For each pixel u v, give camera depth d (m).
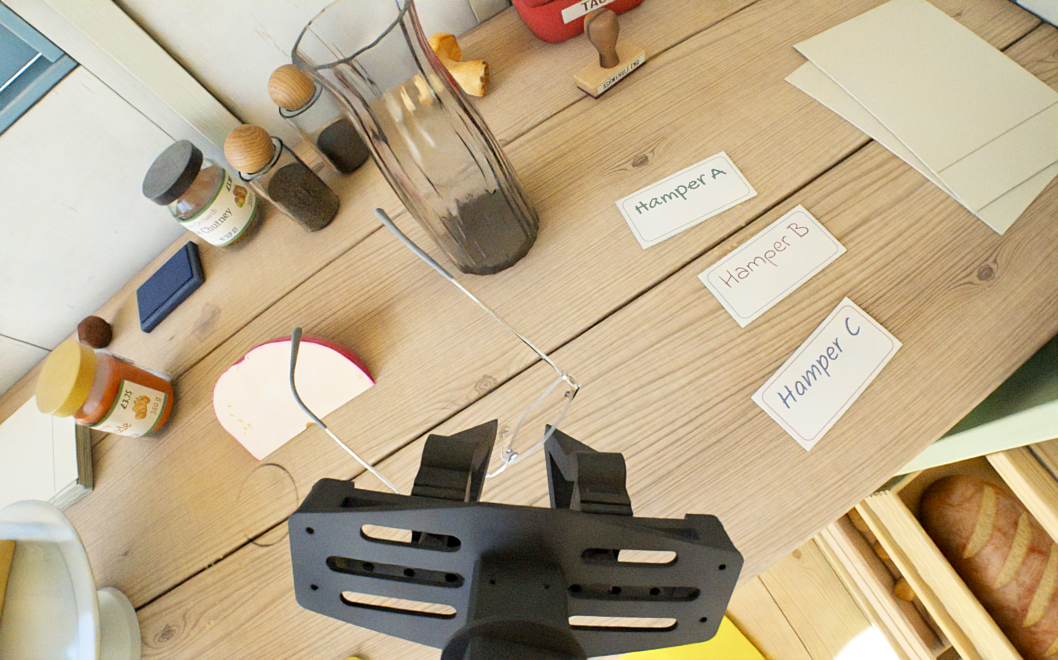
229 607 0.339
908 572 0.532
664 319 0.335
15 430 0.466
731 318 0.322
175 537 0.376
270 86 0.378
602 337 0.342
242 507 0.369
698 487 0.290
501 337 0.363
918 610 0.772
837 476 0.269
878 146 0.337
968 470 0.548
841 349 0.293
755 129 0.371
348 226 0.448
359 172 0.472
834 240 0.319
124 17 0.335
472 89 0.446
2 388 0.533
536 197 0.401
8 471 0.444
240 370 0.353
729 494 0.283
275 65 0.444
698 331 0.325
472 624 0.118
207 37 0.389
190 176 0.398
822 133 0.354
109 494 0.415
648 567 0.154
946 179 0.309
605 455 0.195
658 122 0.398
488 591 0.136
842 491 0.265
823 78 0.370
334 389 0.372
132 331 0.491
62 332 0.528
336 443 0.367
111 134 0.403
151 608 0.356
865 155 0.337
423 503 0.165
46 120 0.362
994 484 0.493
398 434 0.356
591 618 0.277
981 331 0.271
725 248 0.342
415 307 0.393
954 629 0.491
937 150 0.318
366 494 0.165
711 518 0.174
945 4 0.368
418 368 0.372
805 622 0.927
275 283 0.448
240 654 0.322
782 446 0.284
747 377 0.306
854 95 0.354
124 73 0.372
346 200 0.462
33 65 0.358
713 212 0.352
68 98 0.360
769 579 0.983
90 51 0.344
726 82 0.396
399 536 0.327
